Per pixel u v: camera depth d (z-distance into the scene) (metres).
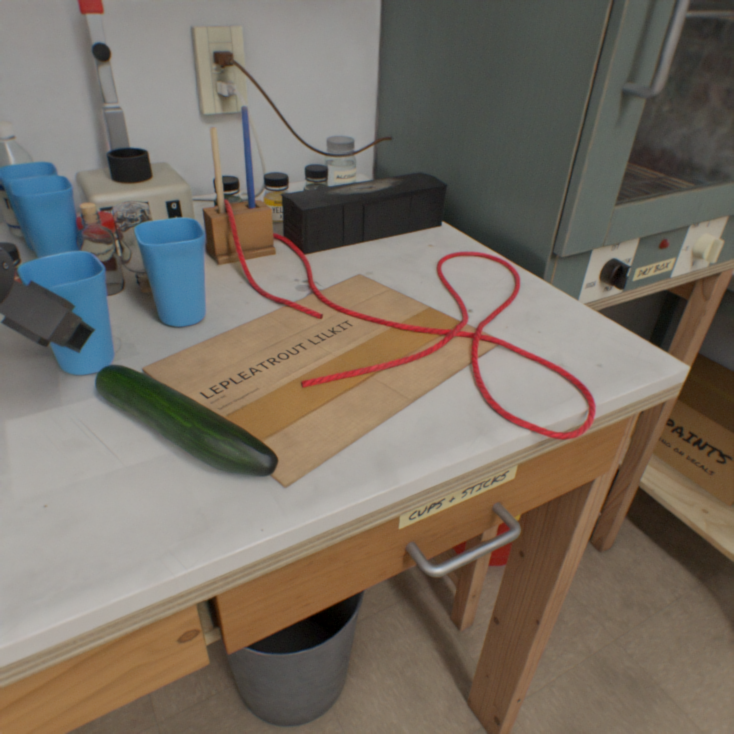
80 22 0.769
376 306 0.672
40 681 0.386
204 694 1.169
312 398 0.531
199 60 0.844
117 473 0.454
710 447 1.381
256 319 0.639
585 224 0.747
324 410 0.518
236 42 0.856
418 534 0.529
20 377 0.547
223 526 0.417
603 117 0.664
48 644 0.358
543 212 0.763
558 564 0.801
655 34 0.638
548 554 0.814
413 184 0.841
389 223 0.830
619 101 0.664
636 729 1.149
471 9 0.779
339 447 0.481
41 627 0.351
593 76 0.650
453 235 0.861
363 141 1.063
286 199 0.781
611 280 0.840
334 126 1.021
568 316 0.680
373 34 0.970
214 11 0.839
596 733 1.140
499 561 1.433
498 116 0.787
